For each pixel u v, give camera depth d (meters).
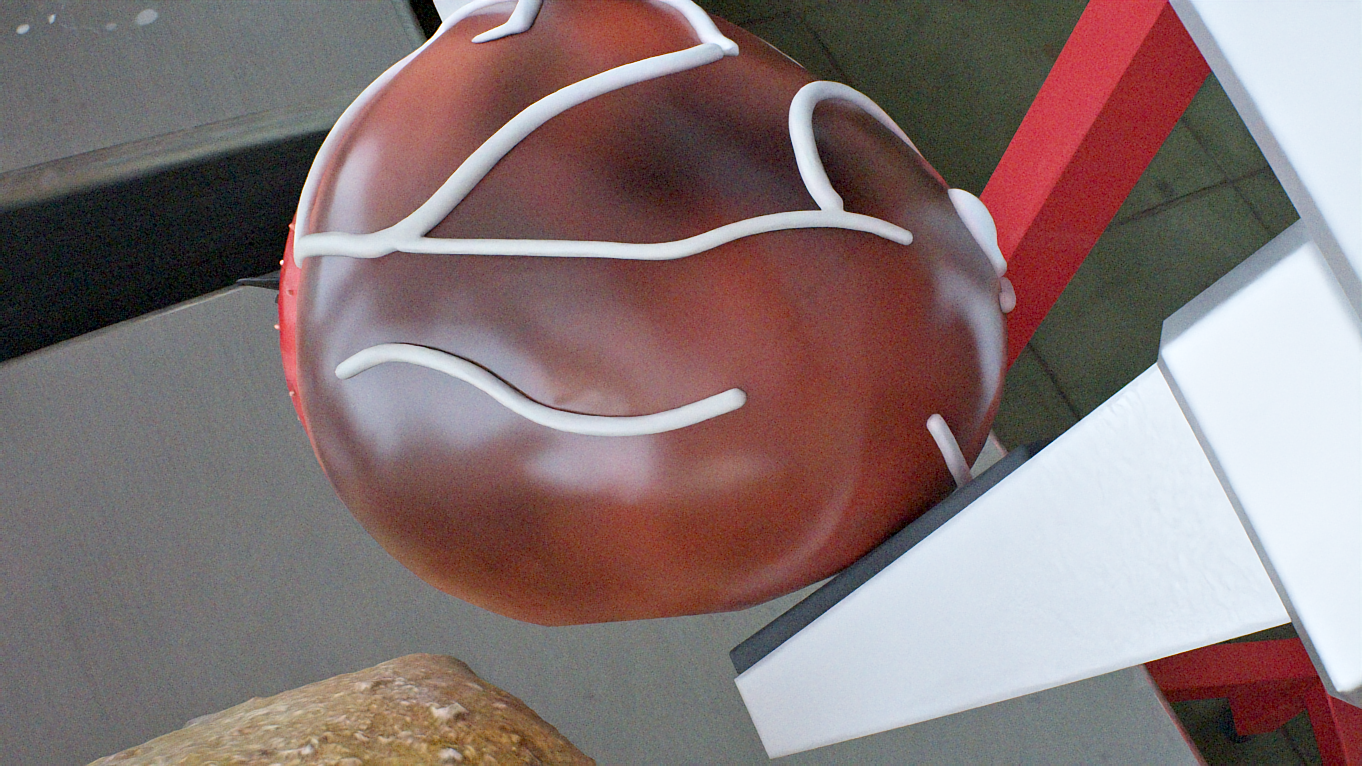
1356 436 0.065
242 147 0.303
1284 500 0.068
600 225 0.094
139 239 0.311
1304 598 0.068
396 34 0.320
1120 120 0.468
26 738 0.235
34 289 0.309
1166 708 0.279
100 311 0.335
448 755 0.179
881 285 0.093
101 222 0.302
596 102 0.099
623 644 0.264
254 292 0.283
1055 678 0.086
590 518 0.098
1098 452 0.080
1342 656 0.067
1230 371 0.069
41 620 0.245
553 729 0.197
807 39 1.389
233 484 0.264
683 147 0.096
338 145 0.110
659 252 0.092
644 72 0.100
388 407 0.101
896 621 0.096
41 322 0.329
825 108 0.101
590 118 0.098
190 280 0.341
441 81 0.103
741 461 0.094
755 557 0.099
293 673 0.249
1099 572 0.082
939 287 0.096
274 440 0.269
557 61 0.102
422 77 0.104
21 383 0.264
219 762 0.172
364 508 0.107
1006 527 0.087
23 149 0.288
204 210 0.313
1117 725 0.275
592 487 0.097
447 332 0.098
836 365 0.092
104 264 0.313
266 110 0.304
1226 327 0.069
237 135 0.301
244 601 0.254
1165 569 0.078
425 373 0.099
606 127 0.097
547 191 0.096
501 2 0.112
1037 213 0.505
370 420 0.102
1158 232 1.361
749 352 0.092
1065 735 0.272
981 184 1.344
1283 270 0.067
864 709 0.101
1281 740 1.132
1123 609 0.081
